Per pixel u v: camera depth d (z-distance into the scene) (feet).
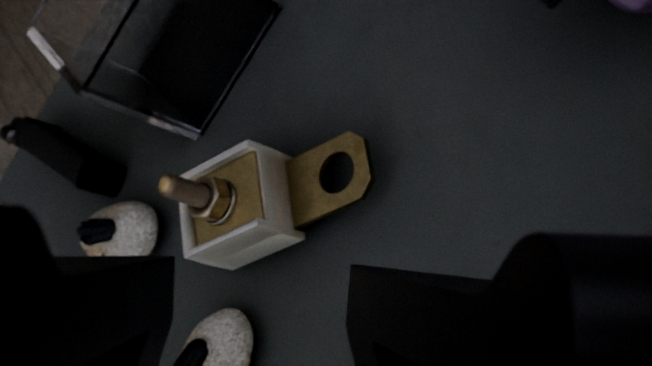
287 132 1.373
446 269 1.140
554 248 0.222
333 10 1.377
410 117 1.235
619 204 1.014
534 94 1.122
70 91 1.785
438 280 0.348
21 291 0.227
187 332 1.401
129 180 1.587
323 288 1.255
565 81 1.098
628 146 1.024
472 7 1.215
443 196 1.171
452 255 1.140
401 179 1.219
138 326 0.371
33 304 0.237
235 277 1.365
